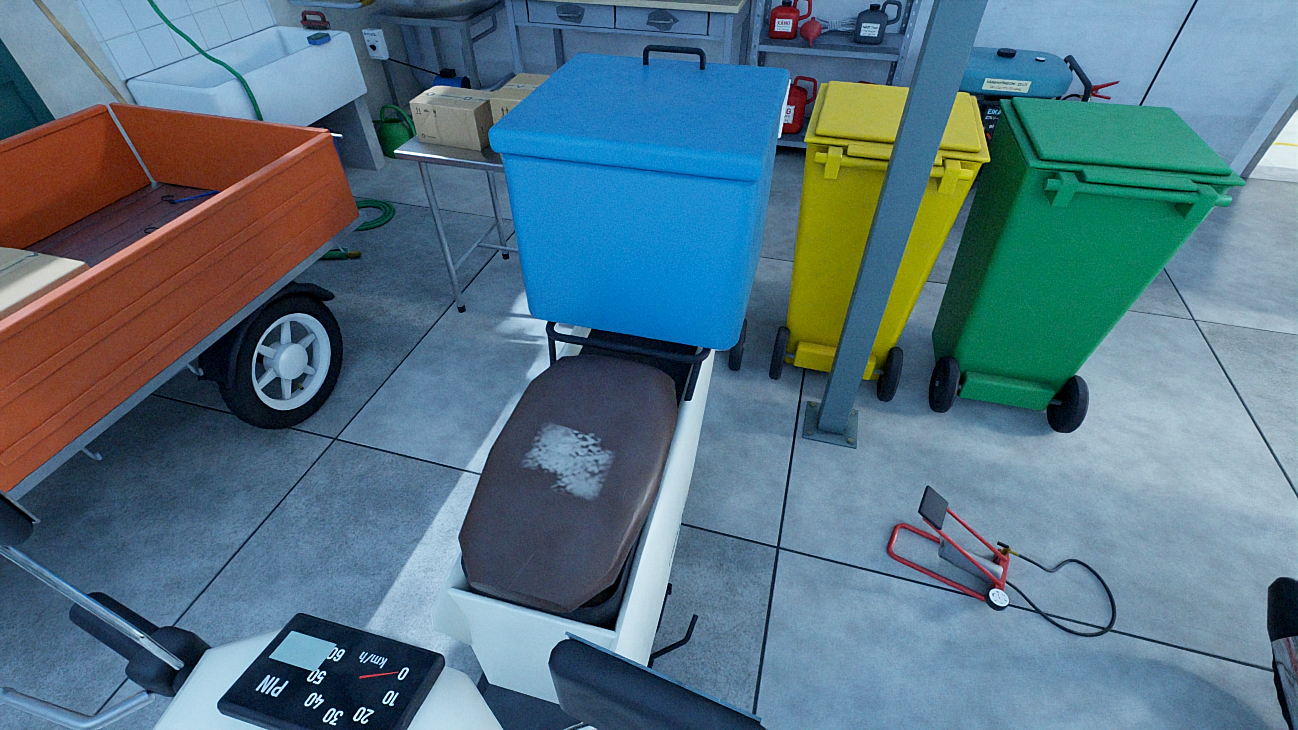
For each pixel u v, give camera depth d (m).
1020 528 1.814
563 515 0.952
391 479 1.960
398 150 2.085
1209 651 1.553
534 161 1.047
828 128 1.694
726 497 1.900
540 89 1.158
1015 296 1.846
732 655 1.550
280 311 1.917
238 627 1.614
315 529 1.828
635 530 0.960
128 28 2.595
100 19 2.493
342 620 1.625
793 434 2.090
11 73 2.187
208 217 1.603
